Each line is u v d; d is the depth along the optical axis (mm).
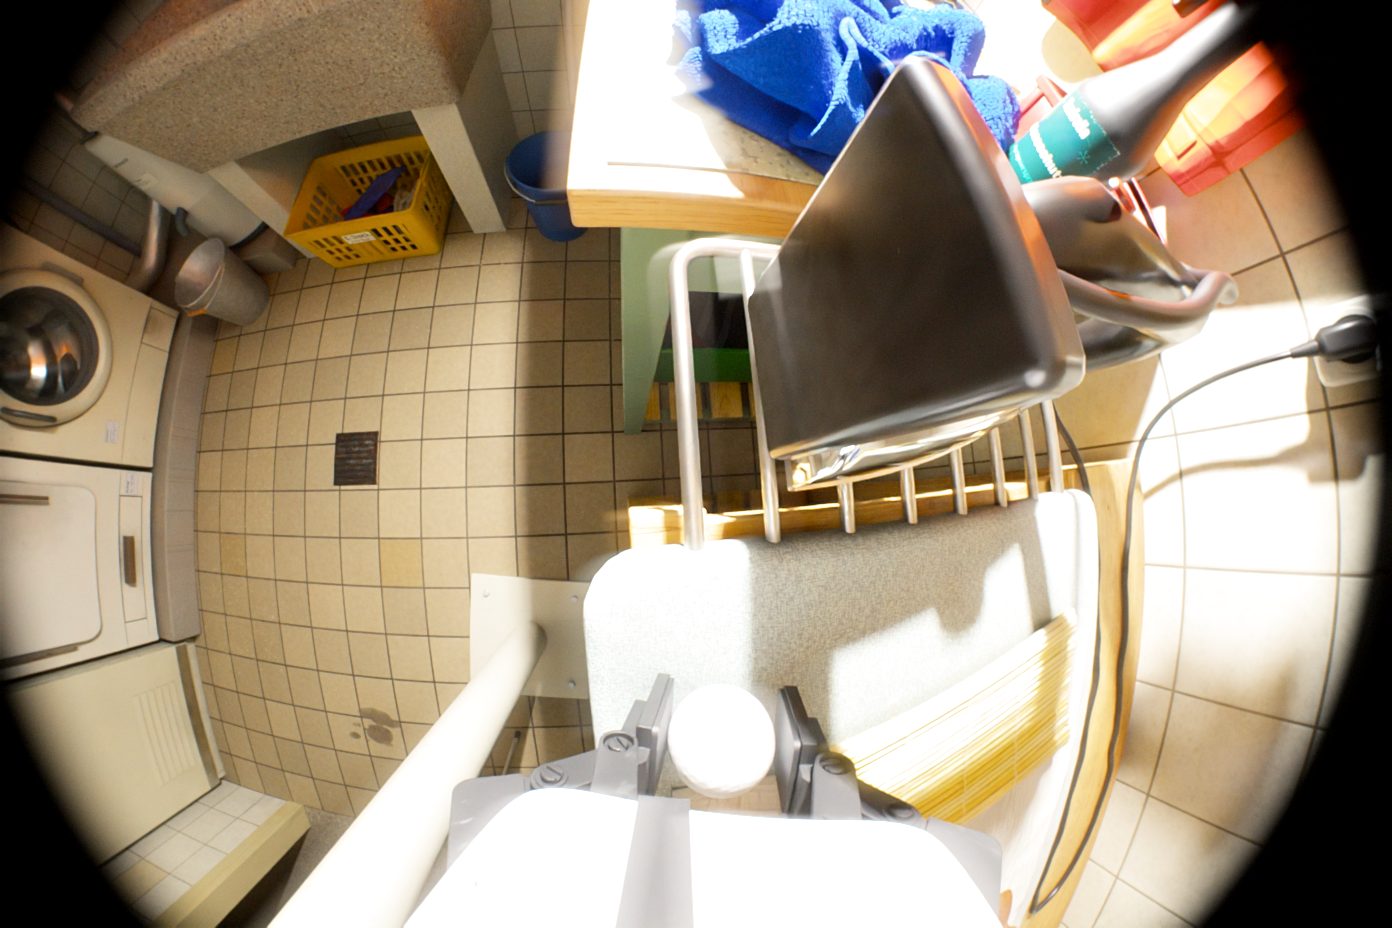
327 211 891
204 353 799
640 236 225
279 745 708
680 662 138
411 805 267
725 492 952
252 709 708
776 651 144
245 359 860
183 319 719
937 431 123
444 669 863
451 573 906
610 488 1004
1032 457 195
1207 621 159
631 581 141
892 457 127
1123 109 90
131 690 403
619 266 1099
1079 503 189
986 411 54
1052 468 202
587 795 61
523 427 990
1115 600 218
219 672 699
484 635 886
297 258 931
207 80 256
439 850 254
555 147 904
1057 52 221
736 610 144
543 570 947
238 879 336
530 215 1079
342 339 933
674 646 139
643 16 188
